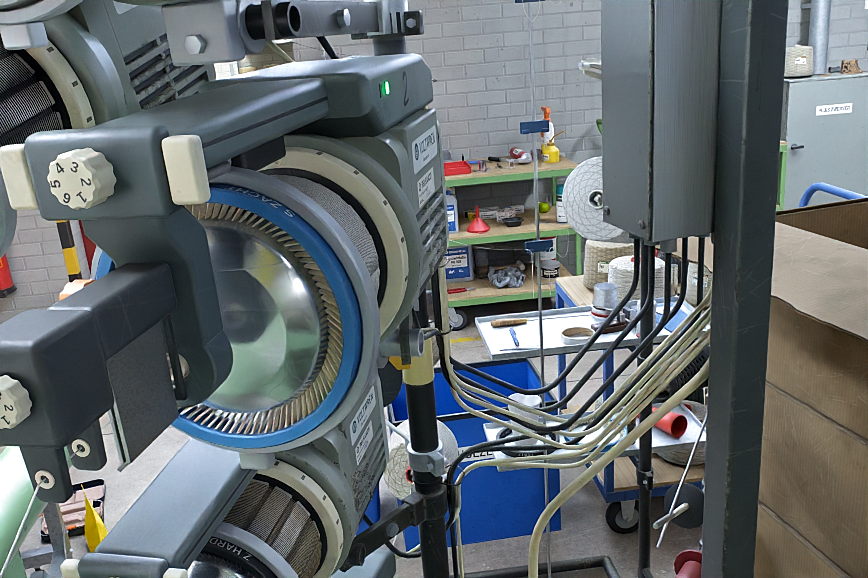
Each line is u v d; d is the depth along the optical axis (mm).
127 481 3030
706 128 824
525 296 4183
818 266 1288
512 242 4646
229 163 428
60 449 316
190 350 409
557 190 4103
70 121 614
